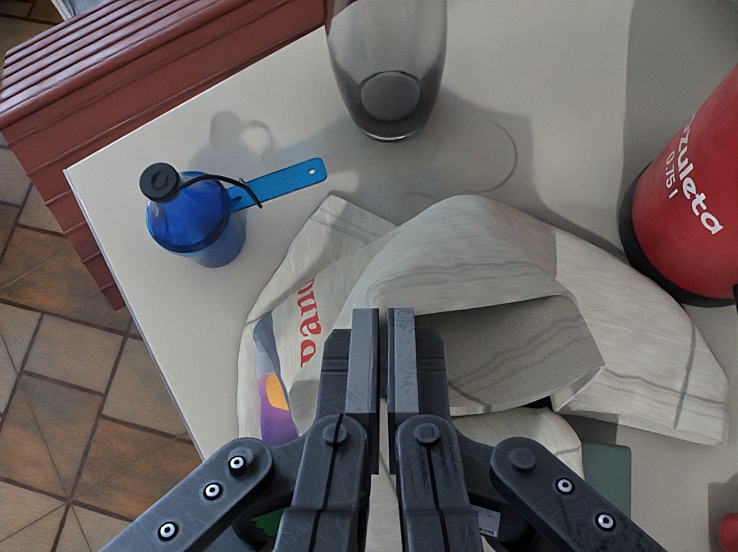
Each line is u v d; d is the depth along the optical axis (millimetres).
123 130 930
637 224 359
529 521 111
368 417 131
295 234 407
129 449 1267
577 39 430
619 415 356
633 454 356
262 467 119
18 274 1390
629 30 429
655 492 349
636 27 430
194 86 932
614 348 354
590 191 400
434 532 101
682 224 310
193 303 400
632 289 355
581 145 409
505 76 427
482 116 420
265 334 353
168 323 397
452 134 418
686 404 339
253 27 935
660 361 349
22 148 910
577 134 411
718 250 298
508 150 412
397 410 130
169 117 438
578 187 401
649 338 351
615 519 106
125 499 1241
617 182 400
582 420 363
